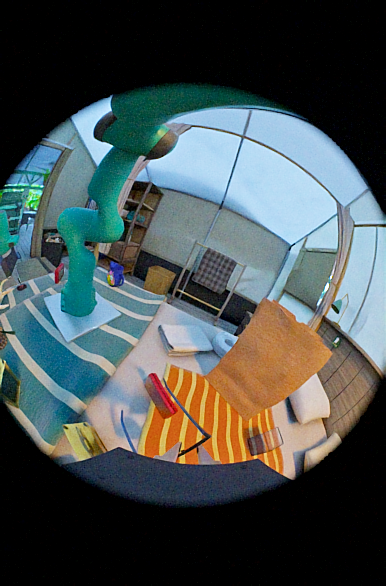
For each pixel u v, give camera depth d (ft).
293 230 4.714
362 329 0.908
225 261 6.050
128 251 6.491
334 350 1.493
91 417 0.519
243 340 1.132
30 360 0.479
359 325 1.042
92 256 1.223
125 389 0.931
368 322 0.756
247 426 0.855
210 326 2.679
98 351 1.069
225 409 1.061
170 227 6.813
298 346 0.751
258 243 6.167
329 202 1.930
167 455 0.209
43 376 0.490
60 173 2.412
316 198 2.300
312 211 2.974
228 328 7.073
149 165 4.554
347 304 1.491
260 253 6.310
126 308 2.024
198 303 7.930
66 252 6.175
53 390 0.467
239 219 6.003
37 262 2.036
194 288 7.643
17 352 0.389
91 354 1.010
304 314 3.449
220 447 0.604
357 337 1.006
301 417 0.731
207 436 0.336
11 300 0.627
